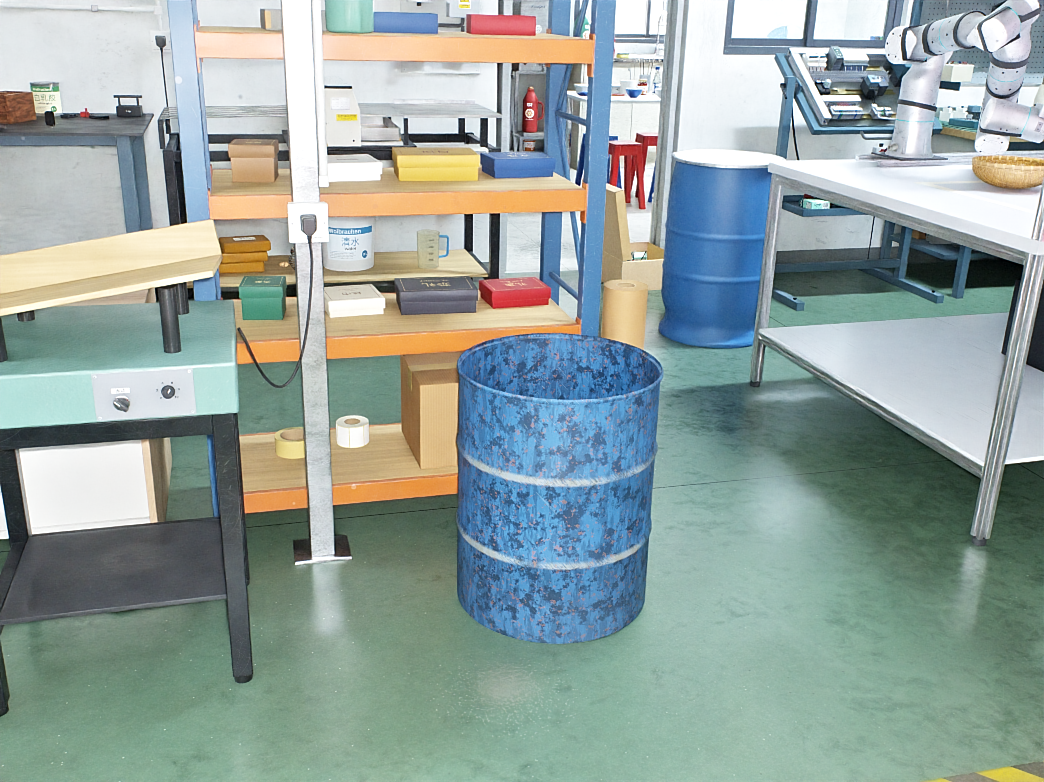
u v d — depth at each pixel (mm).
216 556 2255
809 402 3766
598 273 2665
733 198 4117
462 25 4769
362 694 2125
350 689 2140
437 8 4751
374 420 3499
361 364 4029
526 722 2056
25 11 4355
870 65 5110
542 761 1953
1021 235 2539
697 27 5103
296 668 2202
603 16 2444
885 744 2026
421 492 2753
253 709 2074
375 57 2347
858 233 5731
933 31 3362
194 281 2413
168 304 1908
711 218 4156
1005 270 5768
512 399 2127
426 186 2556
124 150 4002
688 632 2365
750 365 4138
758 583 2574
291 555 2643
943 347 3660
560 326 2691
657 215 5456
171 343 1933
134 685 2137
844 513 2944
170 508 2868
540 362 2546
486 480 2237
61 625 2332
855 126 4821
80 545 2286
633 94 7073
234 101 4677
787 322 4717
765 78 5284
